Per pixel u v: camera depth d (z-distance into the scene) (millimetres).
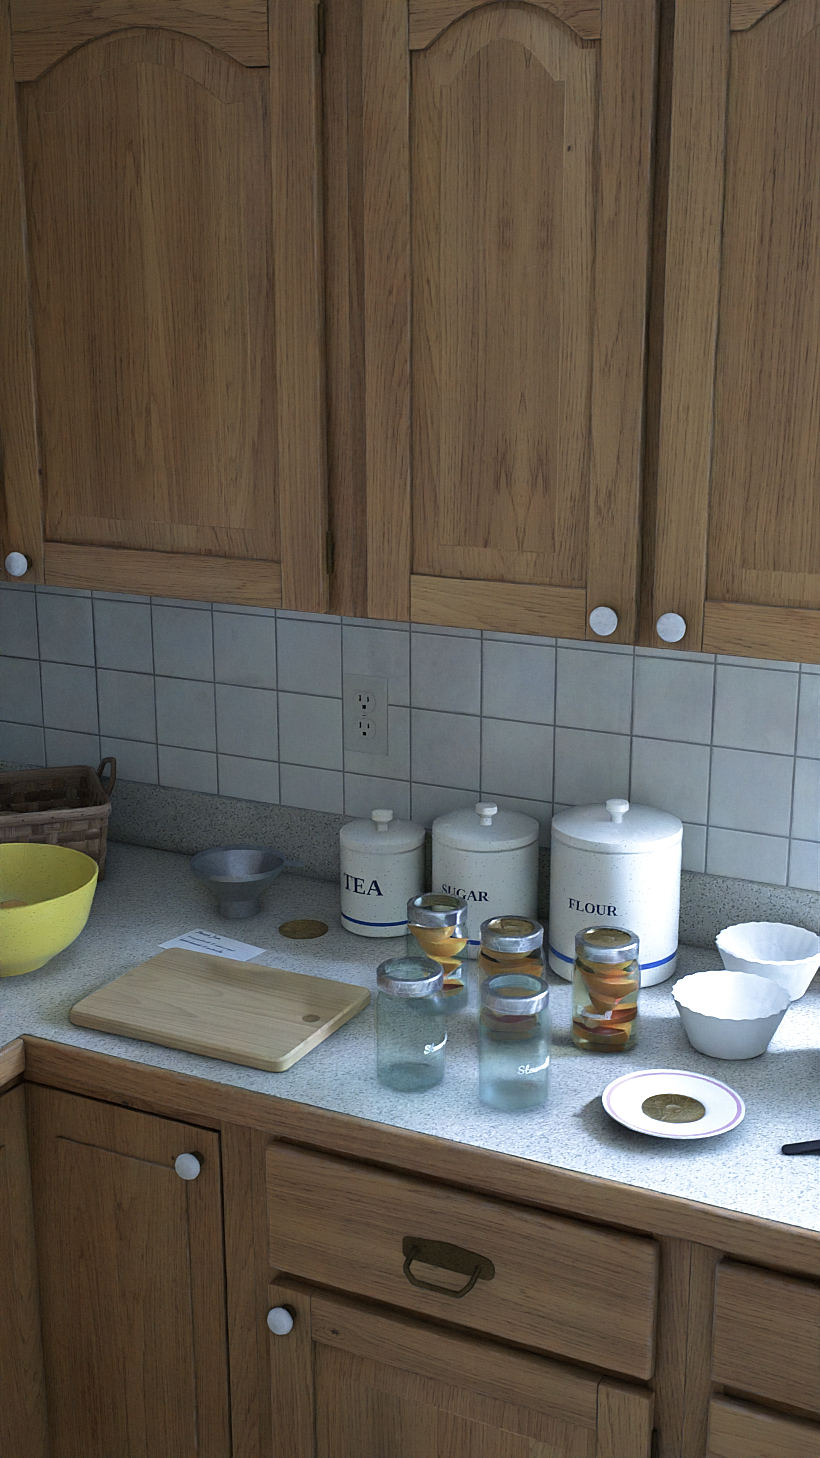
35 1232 2114
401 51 1796
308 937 2272
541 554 1866
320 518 1980
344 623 2381
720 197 1683
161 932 2294
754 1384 1670
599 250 1751
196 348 2001
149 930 2301
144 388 2048
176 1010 2014
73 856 2266
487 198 1794
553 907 2140
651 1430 1752
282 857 2373
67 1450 2185
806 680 2099
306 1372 1936
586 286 1774
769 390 1708
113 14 1942
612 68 1700
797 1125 1780
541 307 1796
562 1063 1918
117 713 2604
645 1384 1754
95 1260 2070
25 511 2175
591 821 2132
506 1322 1789
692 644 1809
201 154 1936
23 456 2155
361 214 1885
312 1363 1931
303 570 2007
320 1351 1929
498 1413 1830
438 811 2385
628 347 1762
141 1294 2048
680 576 1797
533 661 2262
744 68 1649
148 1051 1950
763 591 1766
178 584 2094
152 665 2551
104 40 1965
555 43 1726
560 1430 1798
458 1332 1841
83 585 2161
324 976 2152
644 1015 2039
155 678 2555
